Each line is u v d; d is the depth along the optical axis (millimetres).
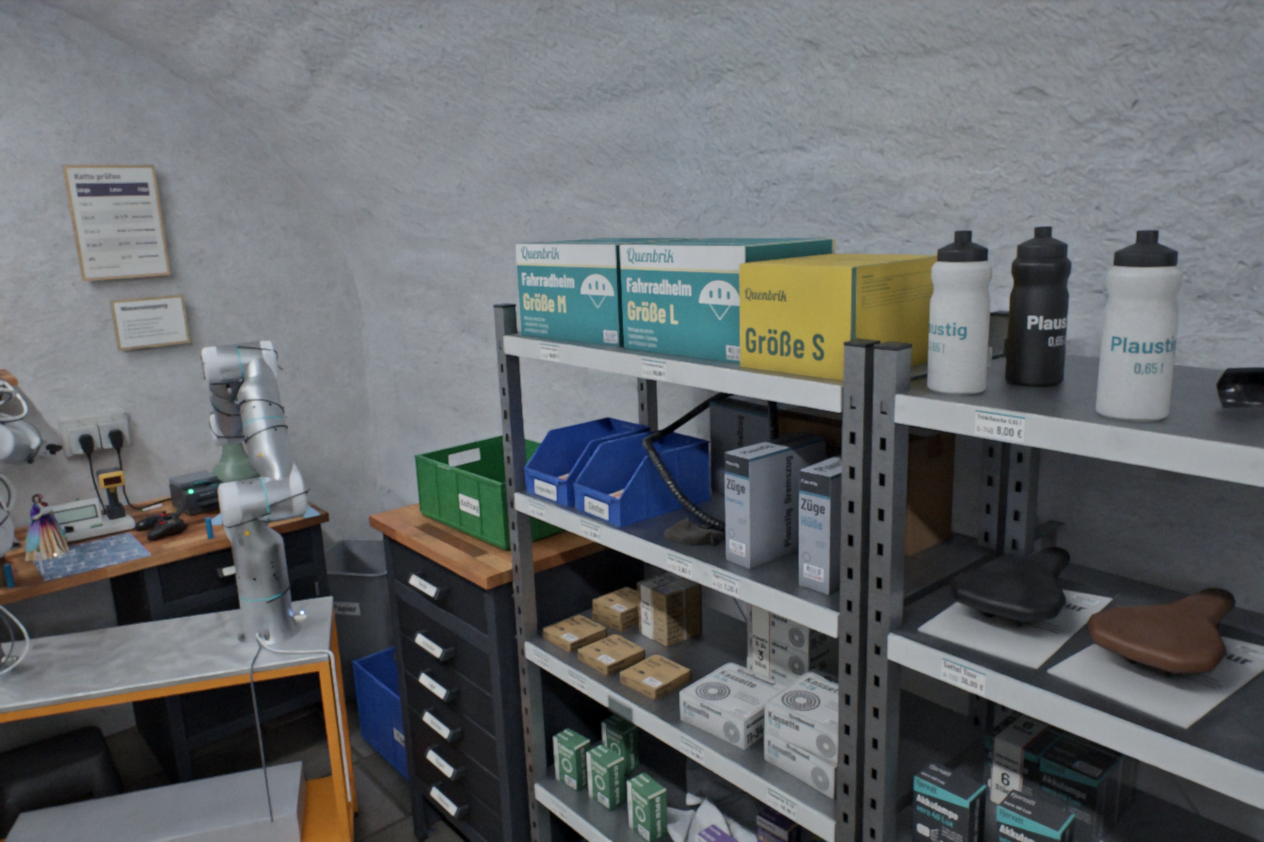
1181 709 1054
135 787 2987
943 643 1235
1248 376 1049
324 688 2314
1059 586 1259
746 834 1906
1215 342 1363
